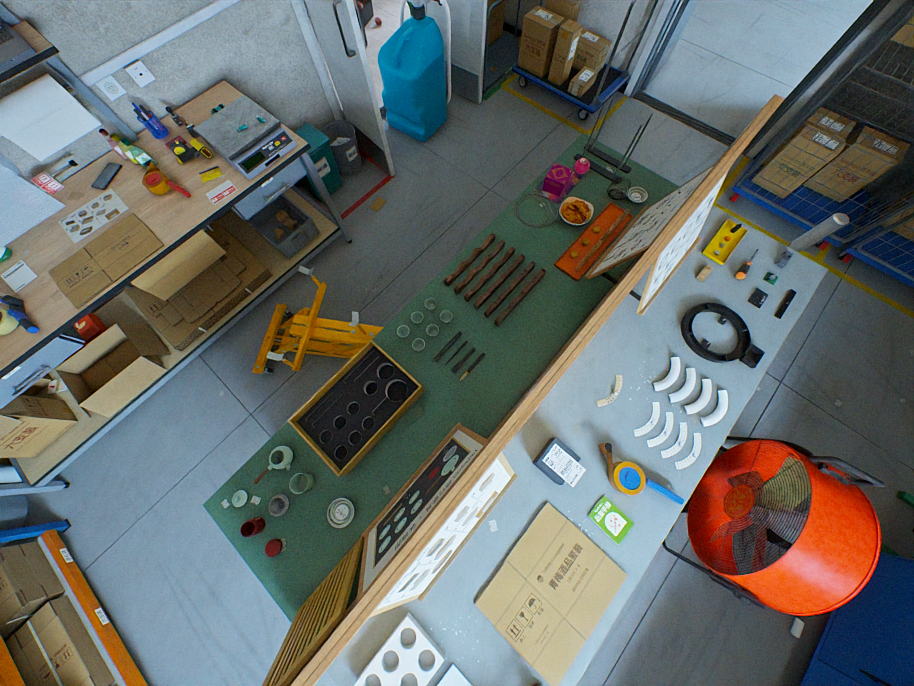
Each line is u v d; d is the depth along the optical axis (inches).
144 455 80.39
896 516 71.84
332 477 48.24
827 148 80.04
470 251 60.70
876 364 83.12
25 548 67.80
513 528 45.41
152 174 63.70
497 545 44.78
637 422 49.71
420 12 90.51
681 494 46.27
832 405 80.05
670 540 71.45
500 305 56.85
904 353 83.88
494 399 51.44
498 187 105.41
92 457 80.56
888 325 86.49
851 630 59.00
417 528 30.30
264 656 66.54
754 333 53.94
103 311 85.19
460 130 114.30
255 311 92.80
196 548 73.35
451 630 41.77
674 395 50.41
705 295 56.46
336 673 40.63
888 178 88.64
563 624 41.44
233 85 78.37
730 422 49.35
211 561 72.42
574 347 34.68
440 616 42.29
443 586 43.37
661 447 48.43
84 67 60.08
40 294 57.76
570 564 43.57
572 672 40.06
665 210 46.12
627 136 111.31
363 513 46.53
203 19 67.13
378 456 49.05
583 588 42.66
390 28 134.66
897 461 75.51
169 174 66.42
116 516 75.97
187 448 80.68
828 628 61.86
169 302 82.29
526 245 60.81
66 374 75.57
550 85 111.72
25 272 59.38
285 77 85.56
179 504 76.47
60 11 54.59
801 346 85.49
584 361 53.11
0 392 55.96
